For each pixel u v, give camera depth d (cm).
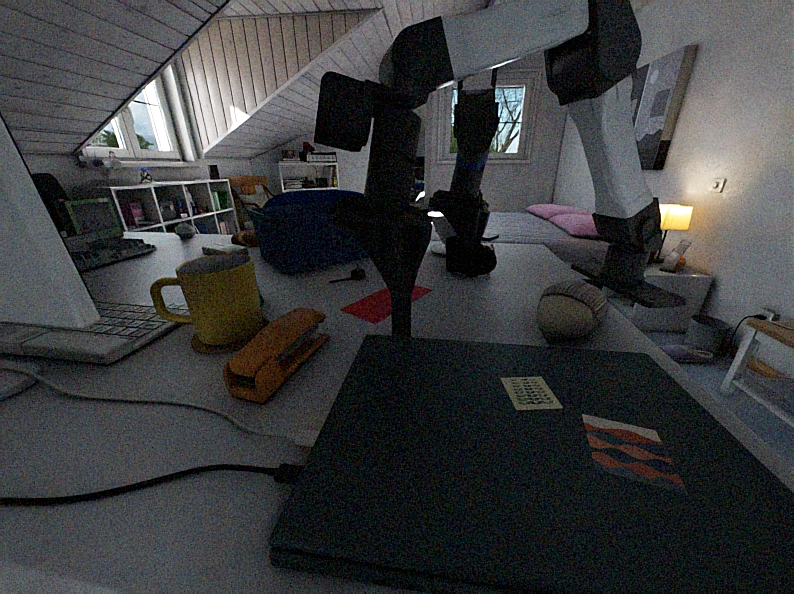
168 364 34.1
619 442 21.8
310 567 16.1
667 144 228.0
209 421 26.5
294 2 241.0
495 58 34.1
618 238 50.8
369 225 35.8
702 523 16.9
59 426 26.1
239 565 17.0
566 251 230.9
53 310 20.3
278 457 23.2
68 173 201.8
